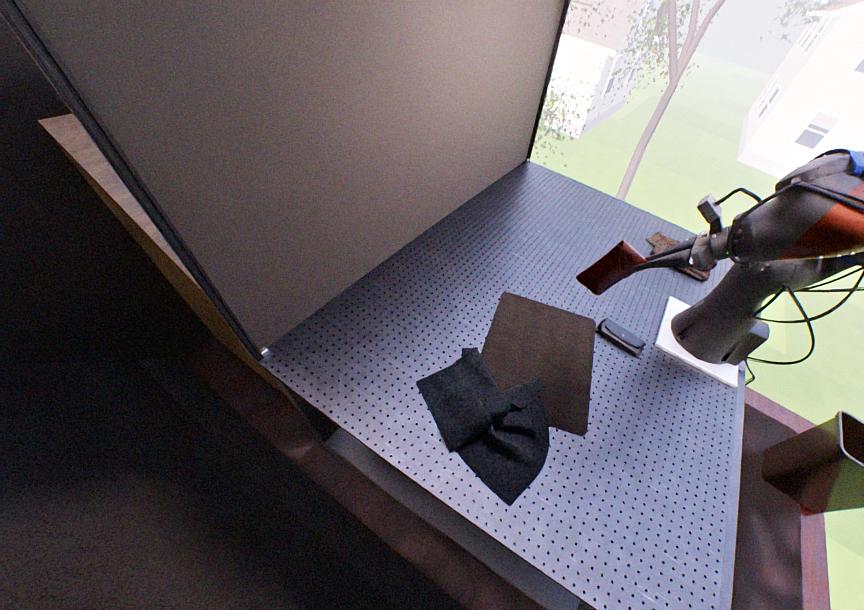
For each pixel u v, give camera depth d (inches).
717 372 42.73
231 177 23.97
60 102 37.31
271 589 38.08
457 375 36.55
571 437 34.78
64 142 37.74
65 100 15.29
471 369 37.46
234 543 40.53
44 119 36.92
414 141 39.54
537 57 54.75
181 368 64.23
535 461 32.35
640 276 54.01
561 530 29.09
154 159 19.56
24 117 35.64
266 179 26.37
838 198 17.72
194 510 41.48
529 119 64.93
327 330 38.33
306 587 40.37
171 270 48.77
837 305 30.86
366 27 26.91
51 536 31.50
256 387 66.80
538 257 52.79
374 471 52.13
